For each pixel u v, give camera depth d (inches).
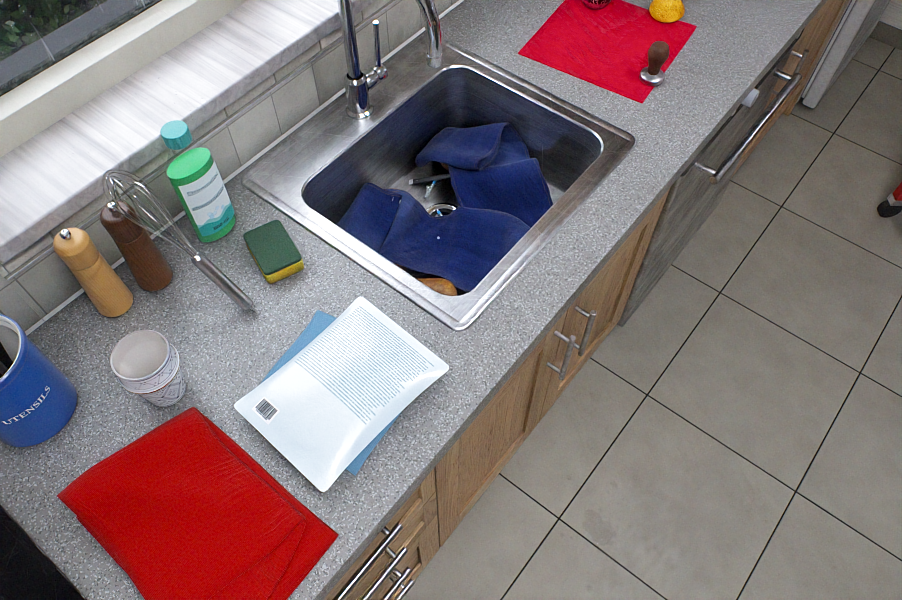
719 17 59.61
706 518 72.15
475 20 59.25
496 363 41.71
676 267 89.31
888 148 100.66
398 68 55.78
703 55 56.93
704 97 54.25
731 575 69.15
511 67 56.04
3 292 39.82
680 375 80.97
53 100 41.54
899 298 86.82
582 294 54.65
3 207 38.81
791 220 93.43
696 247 90.94
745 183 96.94
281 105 49.77
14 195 39.28
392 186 58.04
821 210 94.38
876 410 78.71
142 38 44.02
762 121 64.38
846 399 79.51
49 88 41.09
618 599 67.92
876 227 92.85
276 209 48.03
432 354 40.81
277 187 48.98
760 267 89.26
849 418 78.18
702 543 70.80
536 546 70.57
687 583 68.74
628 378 80.73
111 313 42.85
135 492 36.16
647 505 72.85
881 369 81.50
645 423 77.75
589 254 46.08
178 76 44.69
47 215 38.68
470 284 52.39
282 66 46.91
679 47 57.41
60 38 47.54
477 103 57.98
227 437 39.07
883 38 112.85
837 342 83.41
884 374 81.15
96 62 42.44
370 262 45.51
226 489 36.89
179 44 46.39
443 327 43.03
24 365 35.19
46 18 101.40
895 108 105.14
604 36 58.13
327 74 51.92
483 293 44.28
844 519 72.15
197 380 41.03
